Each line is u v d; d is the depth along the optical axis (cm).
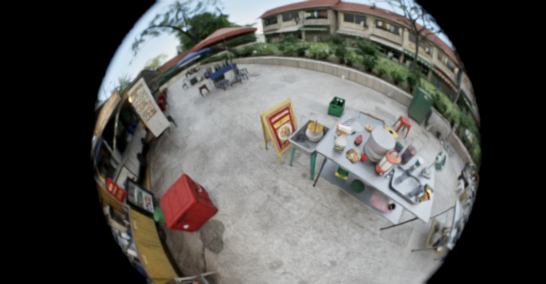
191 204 88.6
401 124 159.7
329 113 227.3
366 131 94.2
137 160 149.9
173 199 89.2
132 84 66.8
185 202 88.2
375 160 74.0
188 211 88.3
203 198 116.2
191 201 89.9
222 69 365.6
